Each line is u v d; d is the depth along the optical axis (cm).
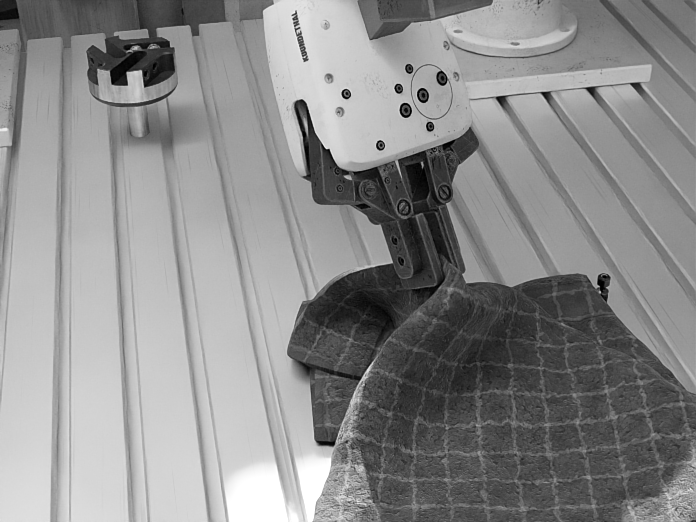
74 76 104.9
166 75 91.8
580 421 65.3
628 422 64.7
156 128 96.7
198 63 109.5
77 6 250.6
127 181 89.8
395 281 67.4
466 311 64.1
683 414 64.0
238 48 109.4
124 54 92.2
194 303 79.0
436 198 65.1
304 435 66.6
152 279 79.2
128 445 67.1
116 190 91.0
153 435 66.8
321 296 69.5
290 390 69.8
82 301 77.3
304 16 60.8
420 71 63.9
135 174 90.6
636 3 116.7
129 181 89.8
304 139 64.0
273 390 71.6
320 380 68.7
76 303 77.1
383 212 63.6
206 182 89.5
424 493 61.8
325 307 69.8
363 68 61.8
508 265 80.0
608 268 81.6
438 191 65.3
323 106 60.9
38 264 80.9
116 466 64.8
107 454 65.5
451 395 66.1
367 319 71.1
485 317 65.9
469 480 62.5
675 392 65.1
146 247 82.4
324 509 60.9
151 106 99.9
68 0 249.4
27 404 69.1
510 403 65.7
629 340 70.4
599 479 62.5
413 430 64.5
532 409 65.7
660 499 60.7
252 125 96.9
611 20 113.3
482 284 68.3
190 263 80.9
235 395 69.5
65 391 71.8
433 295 64.0
